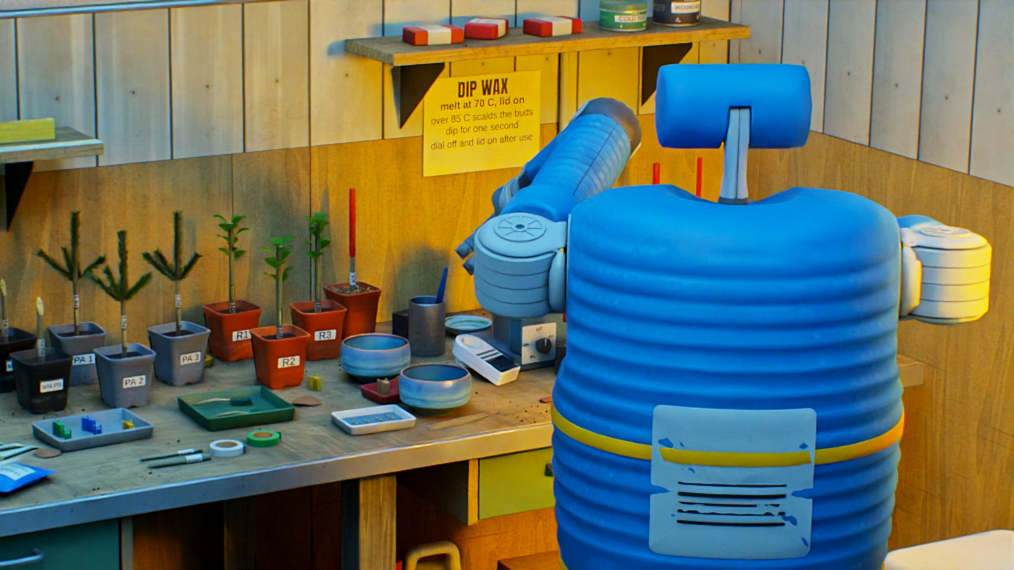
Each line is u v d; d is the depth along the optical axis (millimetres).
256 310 4804
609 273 3440
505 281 3561
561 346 4745
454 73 5065
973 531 4882
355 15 4929
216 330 4807
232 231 4784
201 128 4822
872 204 3540
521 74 5135
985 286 3565
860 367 3436
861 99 5019
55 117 4673
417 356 4866
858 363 3432
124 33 4703
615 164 3866
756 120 3522
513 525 5383
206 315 4828
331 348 4829
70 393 4605
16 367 4487
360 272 5062
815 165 5170
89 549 4121
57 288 4752
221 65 4813
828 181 5139
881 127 4977
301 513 5122
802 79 3535
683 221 3410
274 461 4250
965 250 3535
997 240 4726
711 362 3392
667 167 5370
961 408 4870
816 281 3390
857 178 5058
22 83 4627
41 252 4611
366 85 4975
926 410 4960
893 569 4421
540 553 5182
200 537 5020
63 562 4104
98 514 4077
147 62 4738
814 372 3403
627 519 3485
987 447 4819
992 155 4711
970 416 4850
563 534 3617
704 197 5435
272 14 4841
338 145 4974
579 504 3547
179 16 4748
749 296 3375
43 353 4487
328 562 5178
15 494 4073
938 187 4852
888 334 3476
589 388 3487
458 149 5102
